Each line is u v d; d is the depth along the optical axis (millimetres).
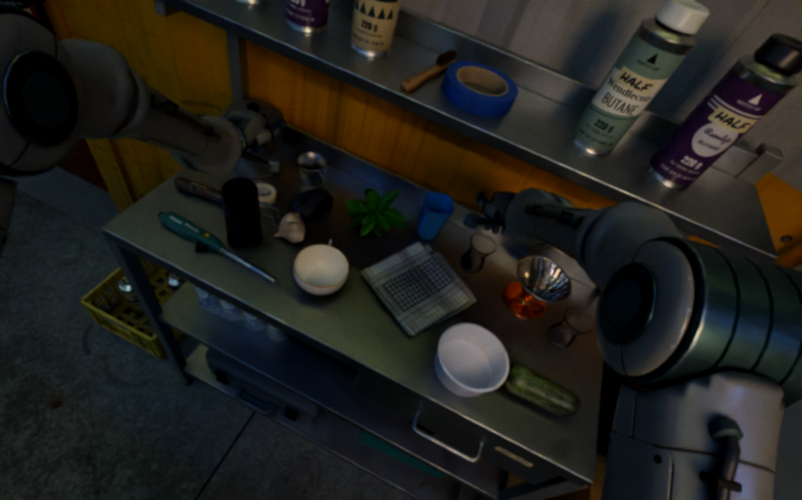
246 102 890
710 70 603
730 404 198
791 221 699
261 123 690
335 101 936
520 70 658
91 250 1678
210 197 856
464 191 934
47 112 234
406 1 713
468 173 897
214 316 1082
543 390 699
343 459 1278
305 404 1212
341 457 1271
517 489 875
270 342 1069
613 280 263
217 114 1143
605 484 241
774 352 200
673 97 647
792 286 210
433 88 612
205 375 1332
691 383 207
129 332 1374
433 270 849
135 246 766
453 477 966
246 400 1263
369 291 810
